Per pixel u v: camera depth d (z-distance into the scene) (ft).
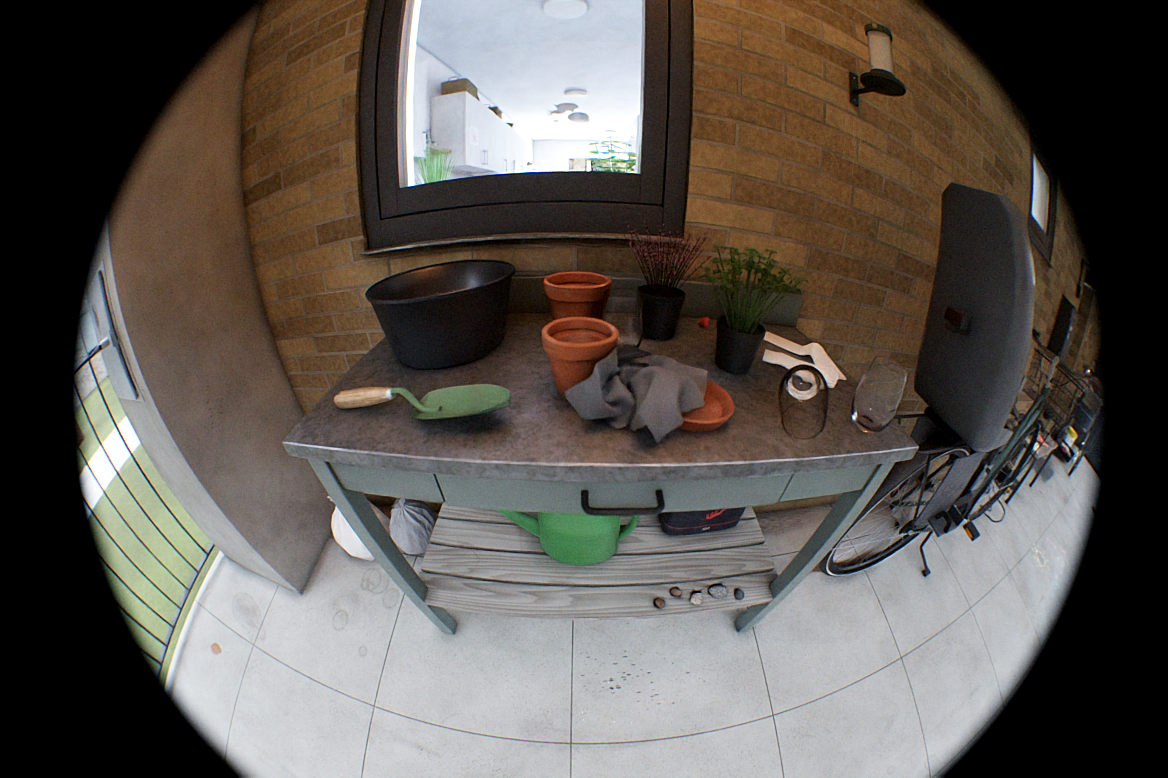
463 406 1.451
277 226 2.023
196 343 1.568
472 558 2.713
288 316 2.545
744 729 1.917
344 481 1.468
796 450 1.310
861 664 2.157
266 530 2.383
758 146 1.891
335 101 1.502
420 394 1.608
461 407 1.449
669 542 2.933
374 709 1.874
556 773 1.668
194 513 2.023
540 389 1.672
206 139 0.951
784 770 1.415
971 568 2.572
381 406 1.508
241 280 2.042
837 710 1.800
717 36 1.393
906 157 1.665
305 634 2.300
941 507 2.096
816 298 2.555
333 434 1.304
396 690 2.125
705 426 1.375
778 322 2.620
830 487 1.520
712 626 2.947
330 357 2.835
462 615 2.994
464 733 1.906
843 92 1.476
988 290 1.061
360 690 1.999
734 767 1.586
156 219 0.772
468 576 2.562
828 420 1.494
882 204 1.986
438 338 1.689
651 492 1.453
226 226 1.653
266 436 2.574
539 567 2.694
